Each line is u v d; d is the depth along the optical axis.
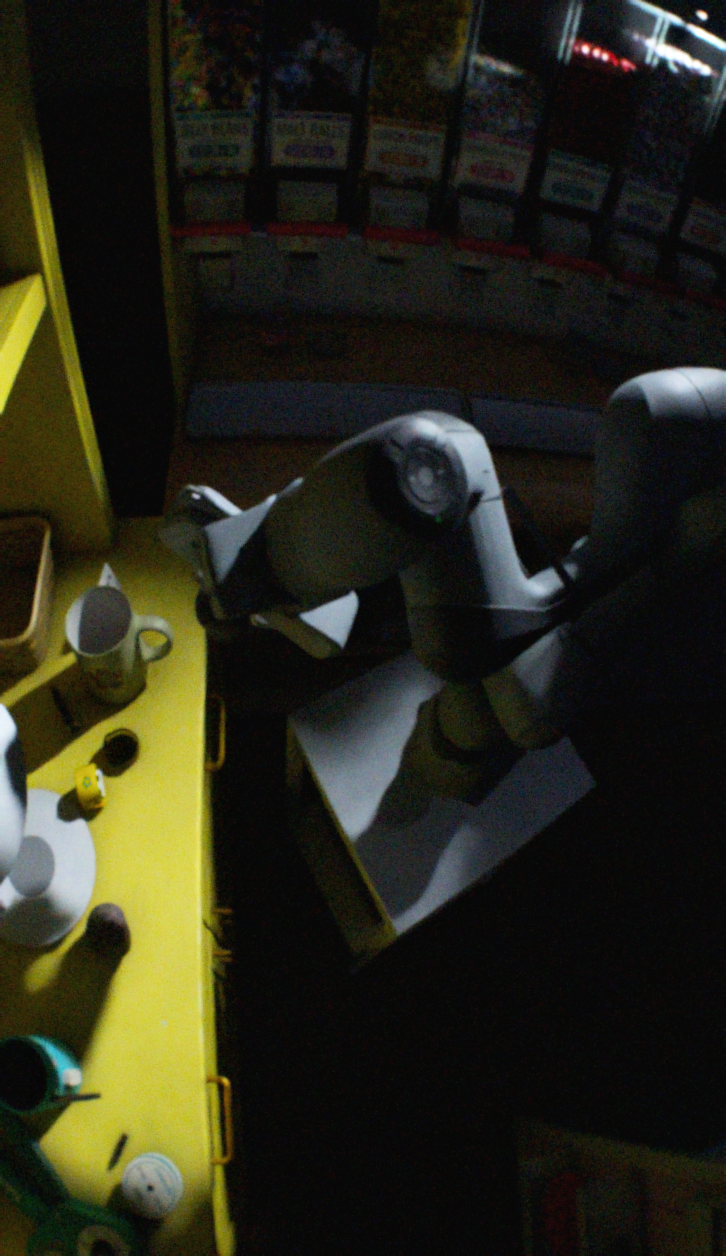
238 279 1.250
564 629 0.687
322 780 1.009
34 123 0.463
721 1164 0.593
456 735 0.888
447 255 0.925
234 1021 1.302
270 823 1.695
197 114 0.701
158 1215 0.528
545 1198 0.941
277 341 1.225
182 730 0.841
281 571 0.456
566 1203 0.905
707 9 0.716
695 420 0.465
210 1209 0.560
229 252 0.883
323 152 0.773
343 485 0.376
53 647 0.874
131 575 0.946
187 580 0.953
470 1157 1.316
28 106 0.443
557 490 1.165
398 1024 1.476
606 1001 1.535
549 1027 1.495
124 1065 0.629
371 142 0.765
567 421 1.266
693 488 0.492
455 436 0.439
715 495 0.576
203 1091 0.630
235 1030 1.292
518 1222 1.228
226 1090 0.729
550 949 1.599
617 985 1.558
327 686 1.787
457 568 0.440
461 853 0.976
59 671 0.857
